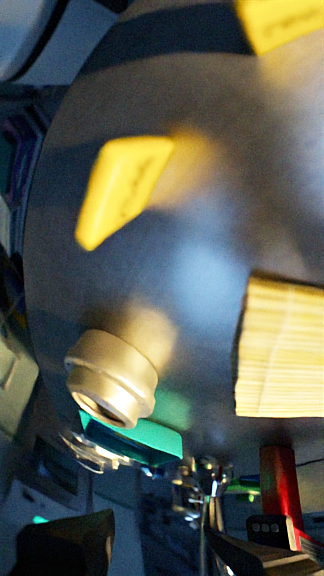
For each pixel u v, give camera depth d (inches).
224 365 4.96
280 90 2.20
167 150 2.17
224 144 2.49
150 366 4.54
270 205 3.09
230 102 2.18
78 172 2.00
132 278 3.31
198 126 2.27
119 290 3.39
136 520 29.07
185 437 7.76
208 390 5.54
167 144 2.14
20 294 22.08
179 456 6.35
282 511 6.11
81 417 4.58
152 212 2.78
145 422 6.27
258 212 3.12
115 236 2.82
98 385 3.03
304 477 11.07
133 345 4.23
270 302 3.59
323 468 10.88
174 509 8.55
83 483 20.27
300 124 2.51
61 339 3.77
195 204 2.87
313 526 64.27
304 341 4.31
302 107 2.38
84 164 1.98
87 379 2.91
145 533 97.28
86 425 5.72
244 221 3.16
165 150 2.12
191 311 3.93
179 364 4.77
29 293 2.68
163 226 2.95
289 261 3.66
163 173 2.51
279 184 2.94
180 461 10.77
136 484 42.55
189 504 9.22
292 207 3.16
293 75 2.10
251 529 5.28
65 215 2.28
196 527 8.48
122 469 42.59
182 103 2.03
